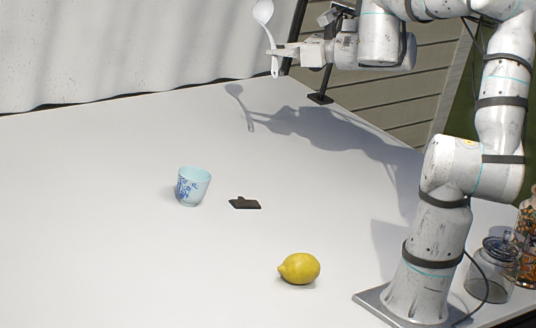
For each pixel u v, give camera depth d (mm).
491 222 3723
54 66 3689
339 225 3491
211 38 4064
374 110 5097
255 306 3037
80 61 3726
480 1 3038
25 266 2960
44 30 3574
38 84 3656
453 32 5228
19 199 3219
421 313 3101
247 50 4192
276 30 4279
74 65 3721
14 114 3806
